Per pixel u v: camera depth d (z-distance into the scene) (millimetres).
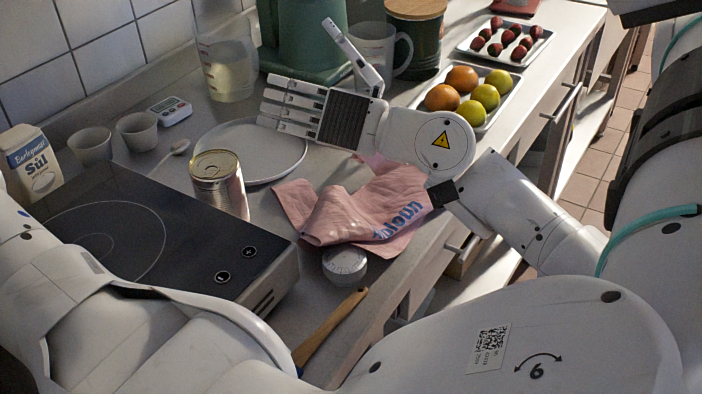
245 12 1400
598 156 2539
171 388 372
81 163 1048
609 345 199
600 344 201
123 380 411
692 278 231
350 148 809
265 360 404
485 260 1819
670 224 261
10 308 420
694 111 320
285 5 1168
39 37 1008
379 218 912
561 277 243
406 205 911
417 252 871
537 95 1197
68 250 453
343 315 776
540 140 2248
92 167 907
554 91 1410
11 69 985
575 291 230
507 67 1289
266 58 1274
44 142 935
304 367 727
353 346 750
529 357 214
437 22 1186
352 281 809
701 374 207
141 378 382
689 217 259
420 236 896
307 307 798
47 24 1012
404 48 1210
